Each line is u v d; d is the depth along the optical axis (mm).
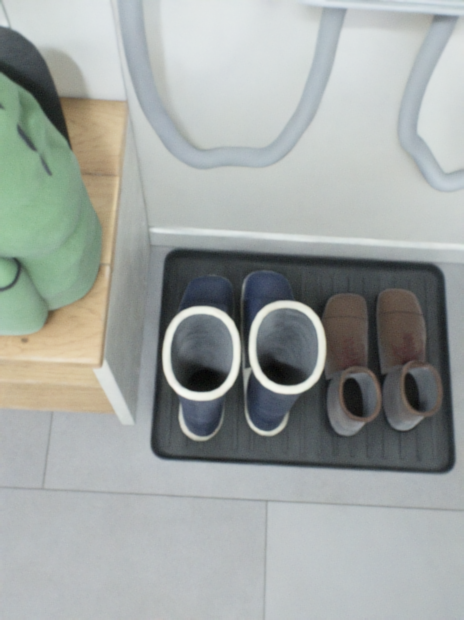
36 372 1055
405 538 1226
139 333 1263
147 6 816
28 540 1201
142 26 702
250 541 1215
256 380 986
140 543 1206
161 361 1302
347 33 842
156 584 1187
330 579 1200
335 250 1370
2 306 715
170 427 1264
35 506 1219
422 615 1188
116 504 1225
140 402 1284
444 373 1313
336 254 1386
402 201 1205
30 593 1174
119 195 935
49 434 1260
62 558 1194
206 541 1212
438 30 737
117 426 1268
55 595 1175
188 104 983
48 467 1241
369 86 930
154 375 1301
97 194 913
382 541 1223
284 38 855
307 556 1210
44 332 851
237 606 1181
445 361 1315
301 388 926
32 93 734
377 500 1245
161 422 1269
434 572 1210
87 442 1257
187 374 1158
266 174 1144
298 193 1195
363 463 1260
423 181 1142
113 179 921
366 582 1201
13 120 581
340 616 1182
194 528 1218
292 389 926
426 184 1150
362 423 1178
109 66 894
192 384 1240
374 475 1259
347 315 1286
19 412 1269
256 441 1265
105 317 869
